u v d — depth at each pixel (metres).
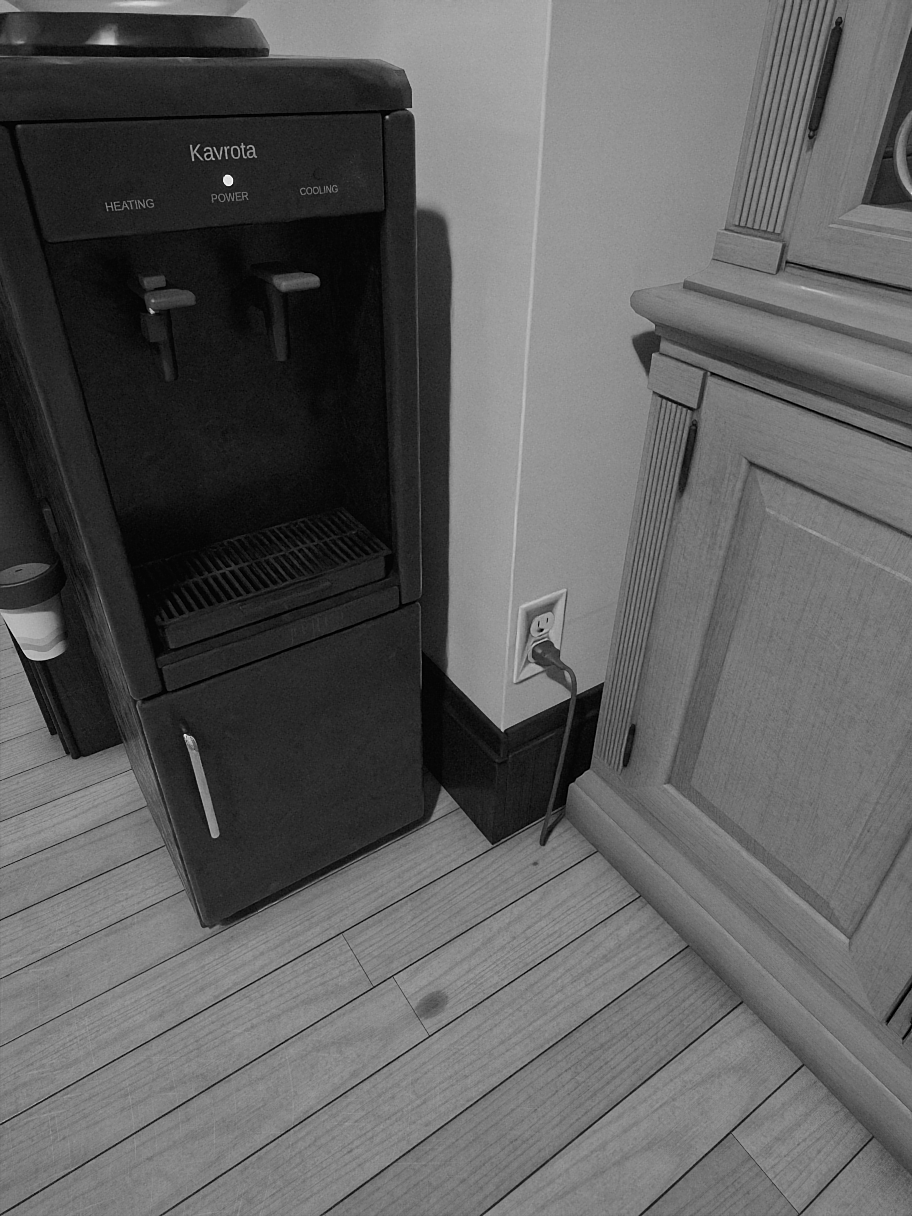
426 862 1.055
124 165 0.500
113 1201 0.743
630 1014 0.892
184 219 0.534
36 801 1.131
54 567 0.822
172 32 0.534
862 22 0.526
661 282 0.753
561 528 0.852
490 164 0.665
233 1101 0.814
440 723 1.092
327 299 0.739
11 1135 0.786
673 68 0.641
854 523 0.614
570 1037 0.871
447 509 0.918
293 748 0.850
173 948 0.950
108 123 0.485
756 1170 0.770
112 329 0.649
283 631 0.761
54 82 0.461
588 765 1.116
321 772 0.895
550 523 0.838
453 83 0.671
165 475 0.736
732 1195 0.753
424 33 0.682
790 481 0.652
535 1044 0.864
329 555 0.783
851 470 0.594
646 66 0.627
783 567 0.675
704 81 0.665
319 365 0.768
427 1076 0.836
